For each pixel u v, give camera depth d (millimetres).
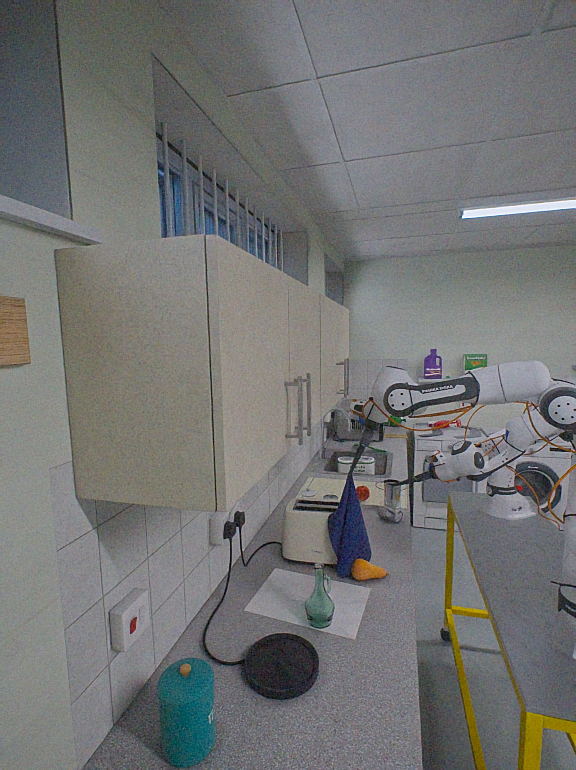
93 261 660
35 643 657
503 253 3682
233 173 1618
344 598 1240
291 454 2202
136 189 887
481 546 1594
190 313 623
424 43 1087
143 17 901
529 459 3292
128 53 854
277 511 1884
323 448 2659
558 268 3578
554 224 2863
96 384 689
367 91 1292
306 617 1159
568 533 977
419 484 3563
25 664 640
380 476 2325
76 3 718
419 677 2026
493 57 1146
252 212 2111
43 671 673
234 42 1070
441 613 2494
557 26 1036
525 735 912
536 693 934
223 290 625
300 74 1204
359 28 1030
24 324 607
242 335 703
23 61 707
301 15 985
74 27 714
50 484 681
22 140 728
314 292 1277
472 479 1686
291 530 1424
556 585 1336
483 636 2296
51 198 726
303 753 777
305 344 1168
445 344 3914
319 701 889
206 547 1241
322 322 1414
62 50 690
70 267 674
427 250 3651
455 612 2226
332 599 1237
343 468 2463
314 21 1005
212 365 625
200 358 628
